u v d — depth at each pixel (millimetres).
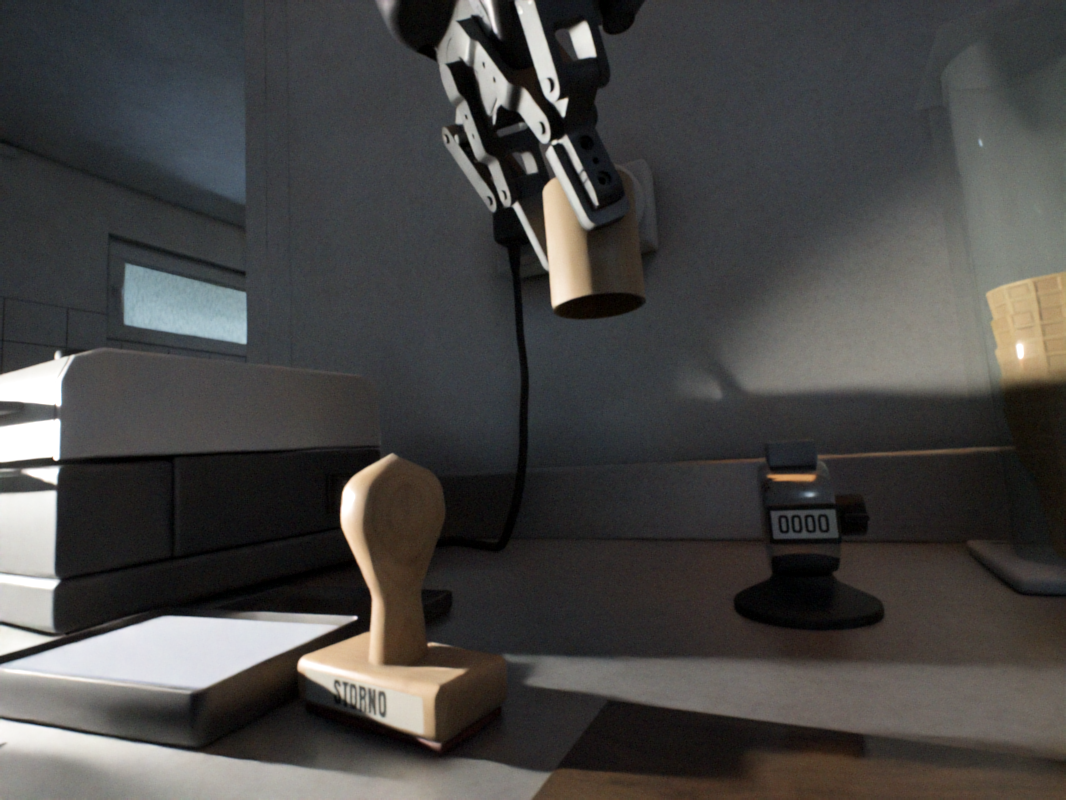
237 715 170
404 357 624
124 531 294
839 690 172
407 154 643
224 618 249
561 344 545
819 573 247
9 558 294
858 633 220
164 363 320
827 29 463
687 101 509
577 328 539
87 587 278
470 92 270
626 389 514
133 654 203
